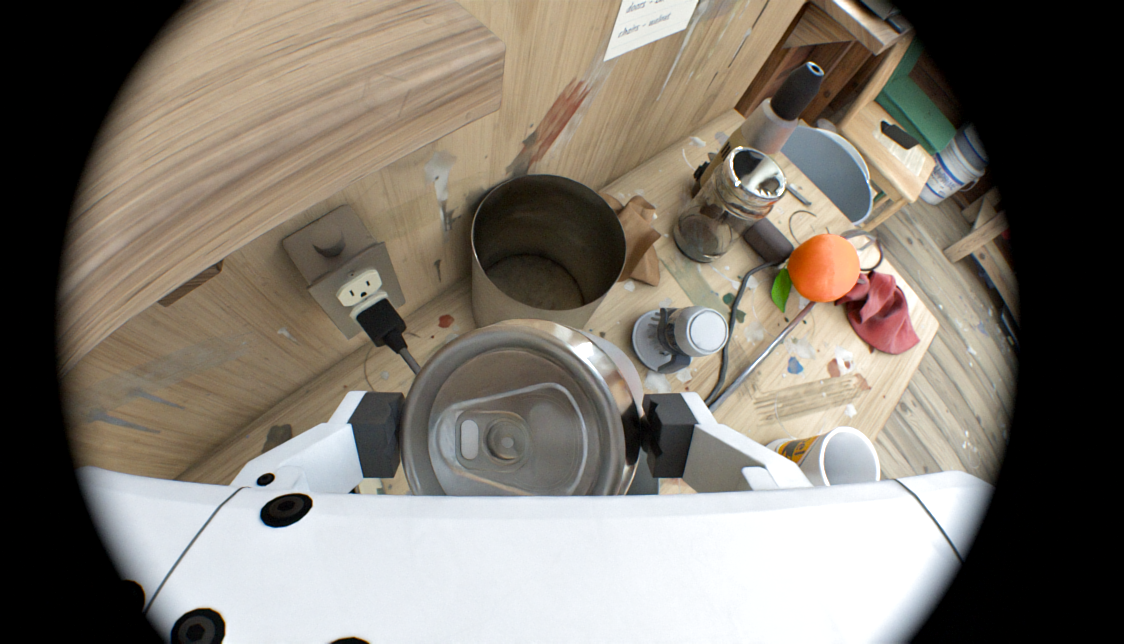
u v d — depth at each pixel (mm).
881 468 1548
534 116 379
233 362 355
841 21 563
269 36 79
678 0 368
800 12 706
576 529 63
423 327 539
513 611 51
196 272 77
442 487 111
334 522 62
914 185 1499
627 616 51
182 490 66
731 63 586
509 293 570
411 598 52
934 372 1757
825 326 635
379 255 301
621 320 584
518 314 413
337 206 301
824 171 1045
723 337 447
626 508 67
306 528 61
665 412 107
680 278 623
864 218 896
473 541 61
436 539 61
